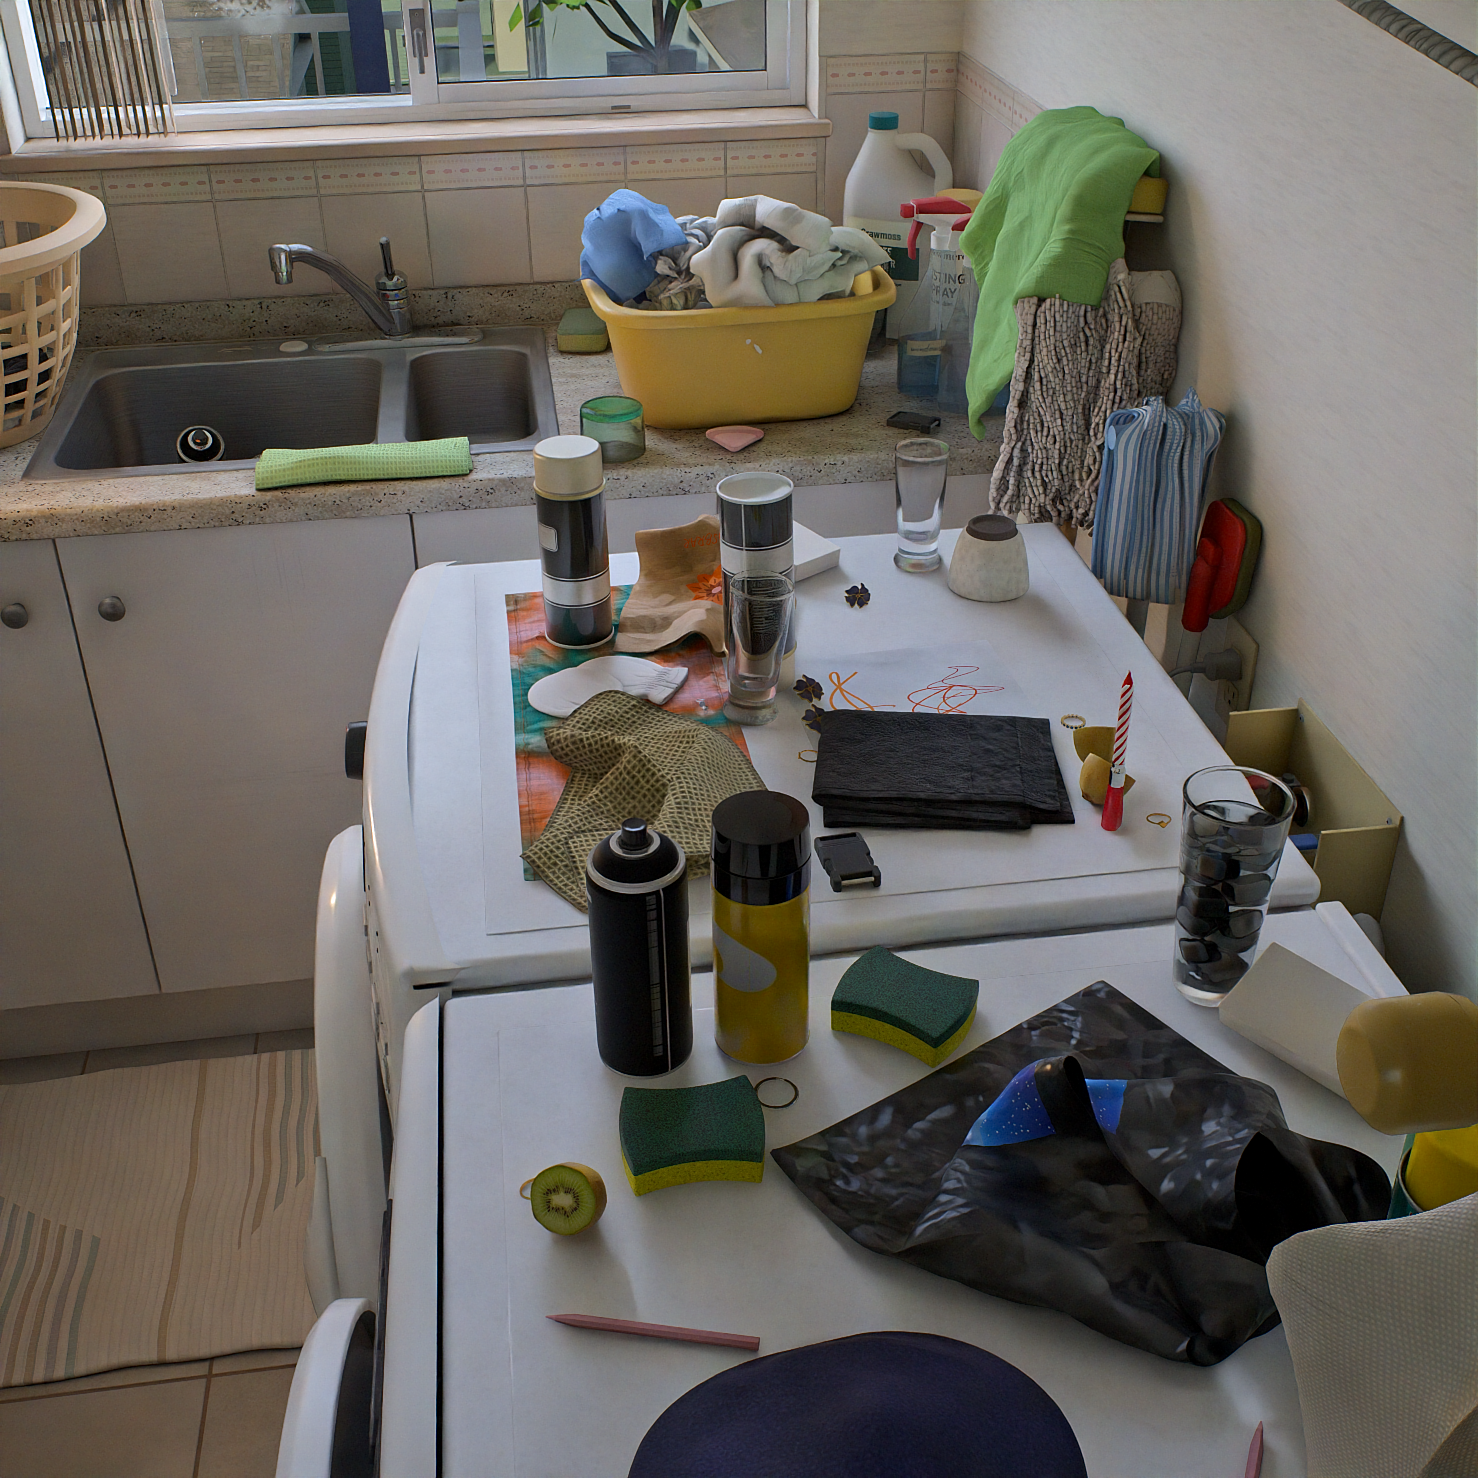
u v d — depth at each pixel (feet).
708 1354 3.119
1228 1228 3.191
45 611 7.126
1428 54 0.951
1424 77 4.337
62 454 7.392
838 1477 2.559
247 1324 7.048
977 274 6.937
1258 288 5.384
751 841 3.478
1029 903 4.243
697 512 7.324
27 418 7.340
